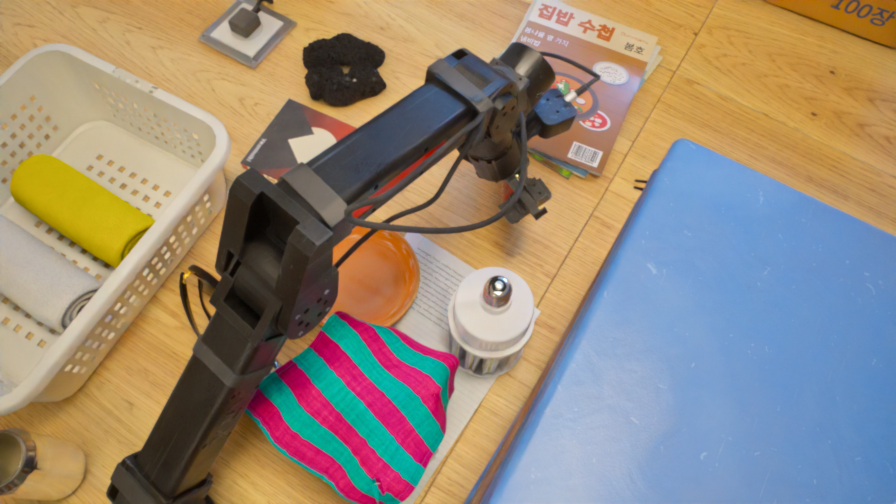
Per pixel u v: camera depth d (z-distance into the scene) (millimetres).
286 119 912
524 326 662
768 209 535
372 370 644
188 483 566
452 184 892
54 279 741
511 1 1040
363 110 941
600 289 503
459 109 540
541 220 872
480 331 657
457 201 881
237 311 500
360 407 610
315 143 896
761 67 996
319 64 949
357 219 462
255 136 917
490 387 776
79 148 899
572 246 859
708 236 523
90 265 825
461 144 584
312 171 467
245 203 453
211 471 726
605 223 873
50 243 837
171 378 769
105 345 758
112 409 752
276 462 732
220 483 721
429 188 889
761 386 472
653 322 490
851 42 1024
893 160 930
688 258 514
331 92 921
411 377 642
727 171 549
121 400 757
